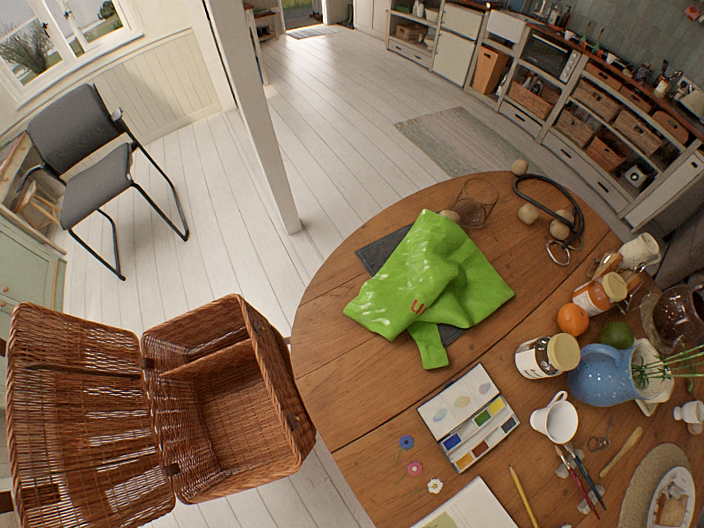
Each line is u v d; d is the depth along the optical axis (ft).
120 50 4.173
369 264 1.653
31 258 3.416
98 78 4.310
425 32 8.448
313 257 4.488
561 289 1.542
